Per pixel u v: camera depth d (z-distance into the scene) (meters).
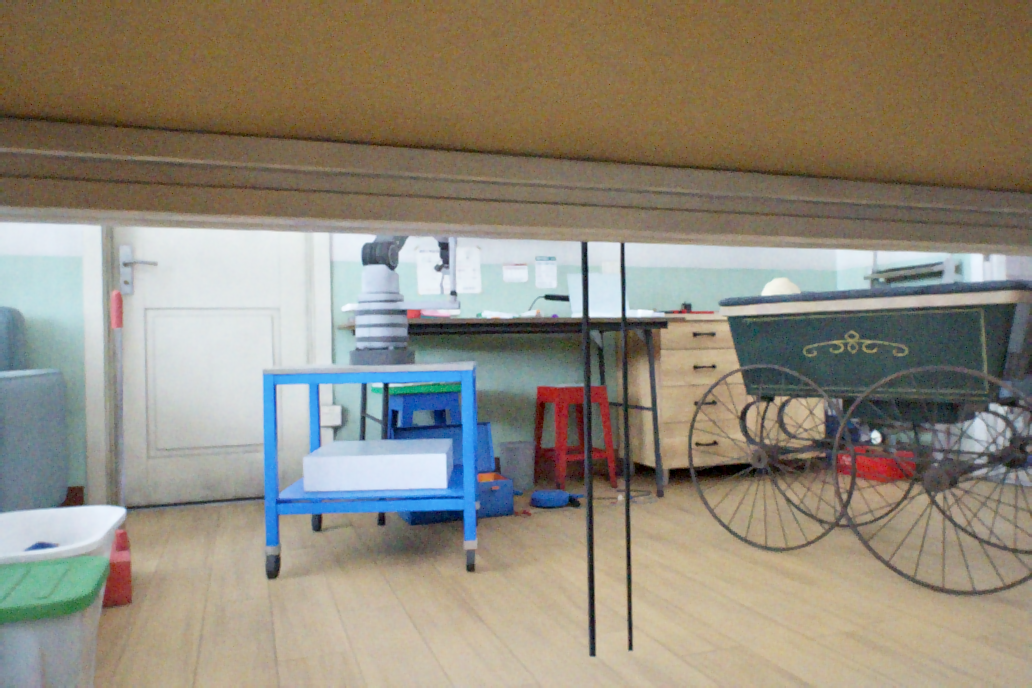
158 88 0.330
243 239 3.310
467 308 3.558
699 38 0.288
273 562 2.121
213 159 0.395
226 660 1.578
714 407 3.485
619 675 1.468
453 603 1.904
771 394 2.377
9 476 2.243
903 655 1.536
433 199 0.435
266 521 2.137
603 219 0.472
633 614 1.801
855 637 1.634
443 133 0.408
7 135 0.364
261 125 0.387
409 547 2.452
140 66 0.305
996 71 0.330
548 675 1.475
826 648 1.579
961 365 1.983
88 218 0.399
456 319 2.787
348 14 0.262
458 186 0.451
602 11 0.263
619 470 3.807
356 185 0.430
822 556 2.256
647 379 3.512
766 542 2.338
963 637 1.622
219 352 3.276
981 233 0.583
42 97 0.339
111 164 0.388
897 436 3.889
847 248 0.581
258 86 0.330
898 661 1.508
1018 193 0.597
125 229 3.159
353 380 2.148
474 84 0.333
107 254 3.109
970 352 1.964
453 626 1.746
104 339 3.060
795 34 0.286
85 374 3.026
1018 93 0.360
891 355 2.103
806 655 1.545
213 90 0.334
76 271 3.029
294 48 0.290
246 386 3.311
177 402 3.220
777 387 2.359
